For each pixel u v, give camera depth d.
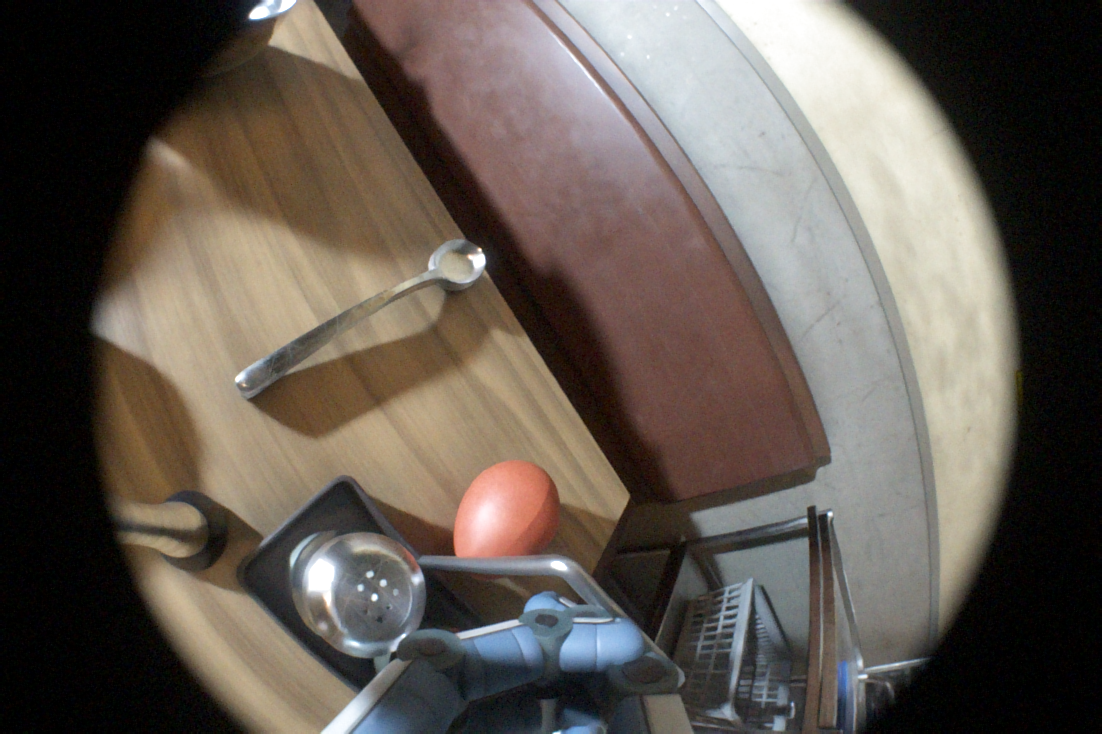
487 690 0.059
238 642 0.102
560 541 0.267
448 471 0.224
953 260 0.362
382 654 0.087
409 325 0.243
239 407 0.144
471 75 0.543
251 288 0.165
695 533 0.849
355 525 0.165
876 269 0.440
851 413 0.551
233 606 0.108
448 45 0.531
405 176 0.290
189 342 0.131
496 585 0.213
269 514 0.138
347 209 0.233
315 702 0.112
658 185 0.496
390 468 0.196
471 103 0.570
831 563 0.458
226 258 0.157
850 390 0.538
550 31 0.449
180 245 0.135
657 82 0.490
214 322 0.144
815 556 0.494
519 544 0.179
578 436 0.330
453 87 0.569
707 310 0.541
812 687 0.309
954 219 0.338
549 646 0.069
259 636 0.110
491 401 0.272
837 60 0.338
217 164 0.160
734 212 0.531
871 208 0.413
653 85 0.496
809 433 0.560
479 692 0.058
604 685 0.065
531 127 0.544
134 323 0.109
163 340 0.120
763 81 0.410
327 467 0.169
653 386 0.643
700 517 0.821
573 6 0.477
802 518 0.595
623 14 0.452
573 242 0.603
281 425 0.158
